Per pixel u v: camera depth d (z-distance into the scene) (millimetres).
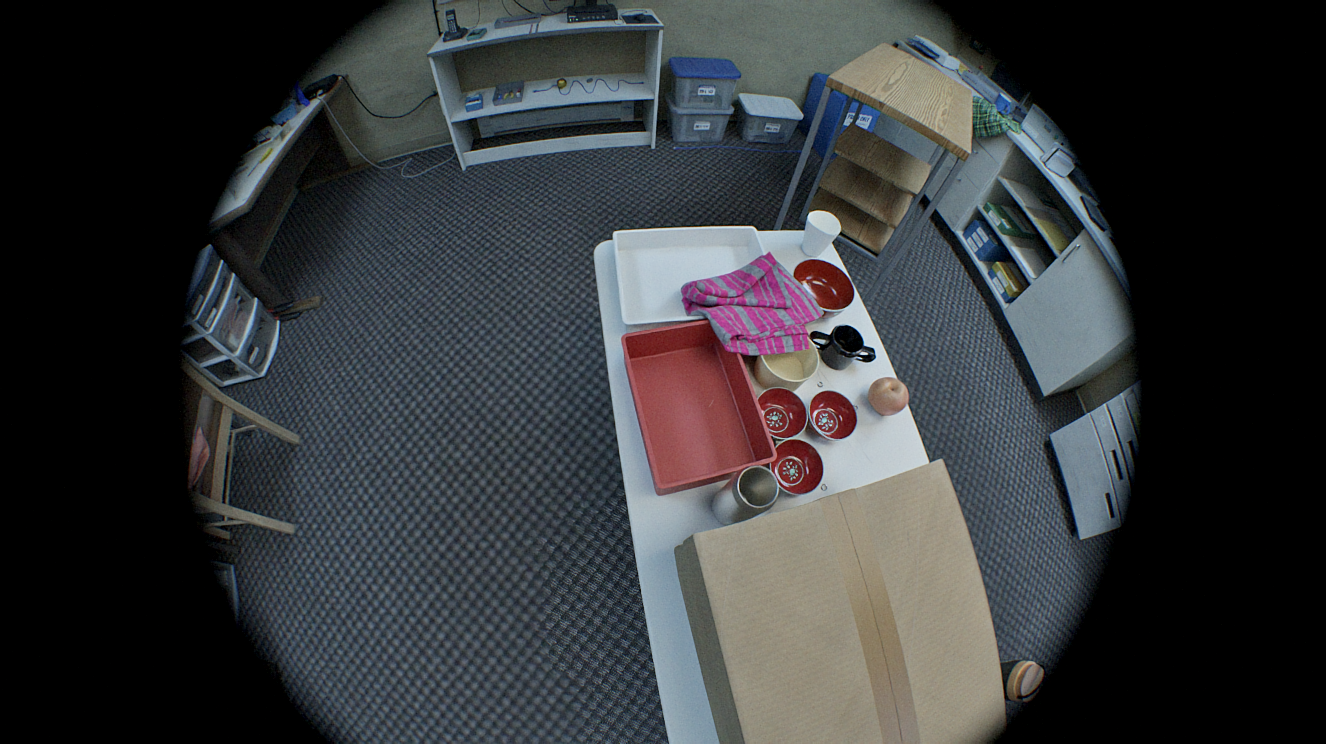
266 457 1318
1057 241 1419
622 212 2004
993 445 1568
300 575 1142
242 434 1344
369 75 1632
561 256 1848
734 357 717
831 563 404
